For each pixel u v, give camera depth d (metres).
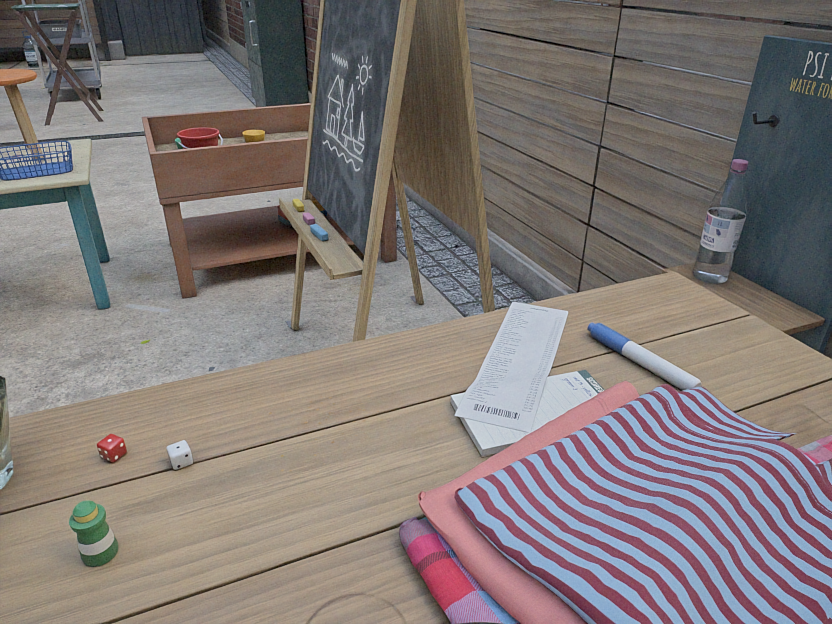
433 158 1.693
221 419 0.548
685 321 0.701
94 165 3.843
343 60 1.592
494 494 0.422
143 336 2.125
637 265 1.837
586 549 0.378
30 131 2.146
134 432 0.532
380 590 0.401
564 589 0.347
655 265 1.769
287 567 0.416
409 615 0.386
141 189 3.454
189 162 2.130
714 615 0.352
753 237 1.415
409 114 1.744
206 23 9.870
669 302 0.740
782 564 0.388
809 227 1.287
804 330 1.278
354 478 0.487
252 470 0.494
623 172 1.816
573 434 0.481
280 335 2.137
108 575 0.409
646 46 1.642
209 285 2.456
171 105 5.385
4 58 7.468
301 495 0.472
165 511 0.457
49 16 7.189
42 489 0.475
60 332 2.144
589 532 0.396
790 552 0.396
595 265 2.019
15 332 2.142
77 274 2.533
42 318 2.225
